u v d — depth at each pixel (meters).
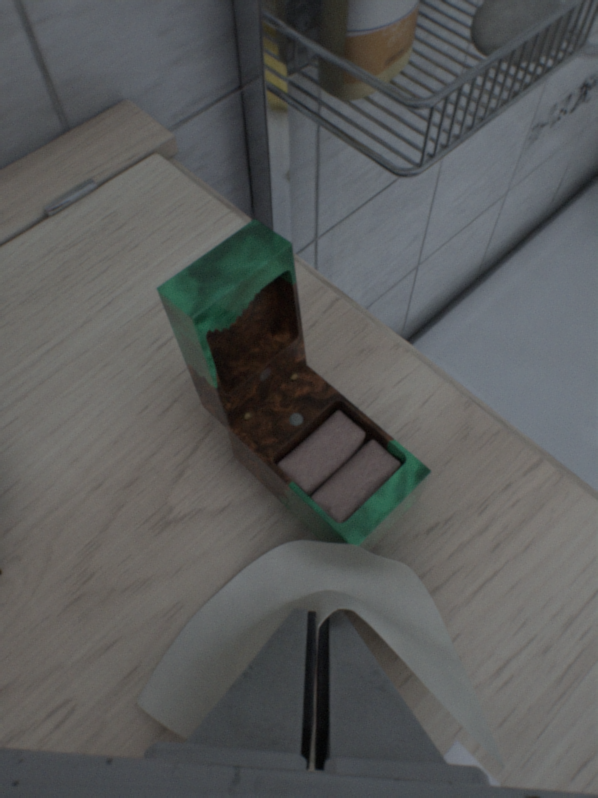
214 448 0.259
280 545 0.239
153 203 0.325
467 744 0.207
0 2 0.289
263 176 0.474
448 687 0.170
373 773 0.099
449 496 0.248
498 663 0.218
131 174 0.335
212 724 0.110
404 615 0.217
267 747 0.106
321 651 0.133
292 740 0.108
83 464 0.256
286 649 0.131
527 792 0.078
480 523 0.242
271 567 0.231
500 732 0.208
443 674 0.177
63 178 0.335
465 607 0.227
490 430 0.261
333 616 0.143
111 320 0.290
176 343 0.283
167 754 0.100
